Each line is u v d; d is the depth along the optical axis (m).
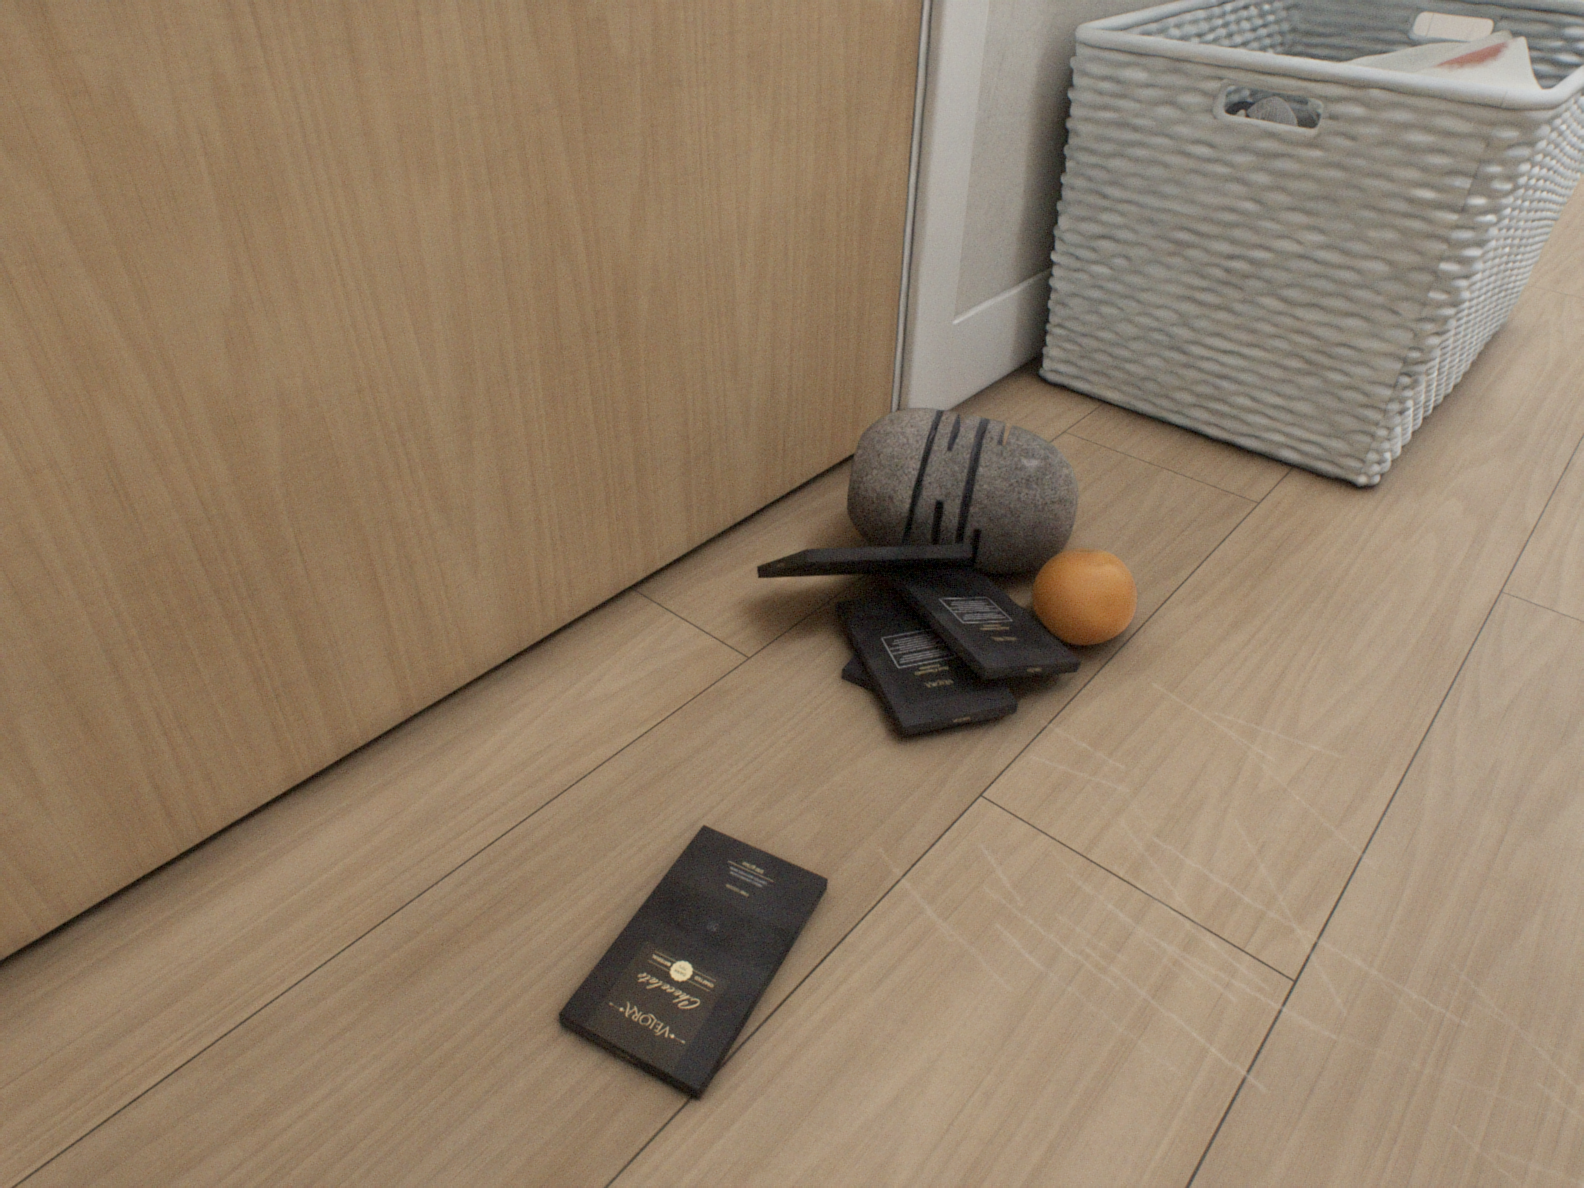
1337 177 0.808
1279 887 0.579
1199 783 0.640
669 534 0.789
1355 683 0.717
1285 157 0.831
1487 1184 0.455
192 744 0.553
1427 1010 0.521
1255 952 0.546
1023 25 0.873
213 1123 0.466
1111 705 0.695
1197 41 1.065
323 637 0.589
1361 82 0.766
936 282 0.906
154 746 0.537
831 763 0.648
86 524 0.468
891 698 0.671
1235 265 0.891
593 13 0.560
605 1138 0.464
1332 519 0.884
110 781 0.526
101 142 0.415
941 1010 0.516
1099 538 0.854
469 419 0.605
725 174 0.682
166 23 0.415
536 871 0.579
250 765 0.586
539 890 0.569
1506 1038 0.510
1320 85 0.784
